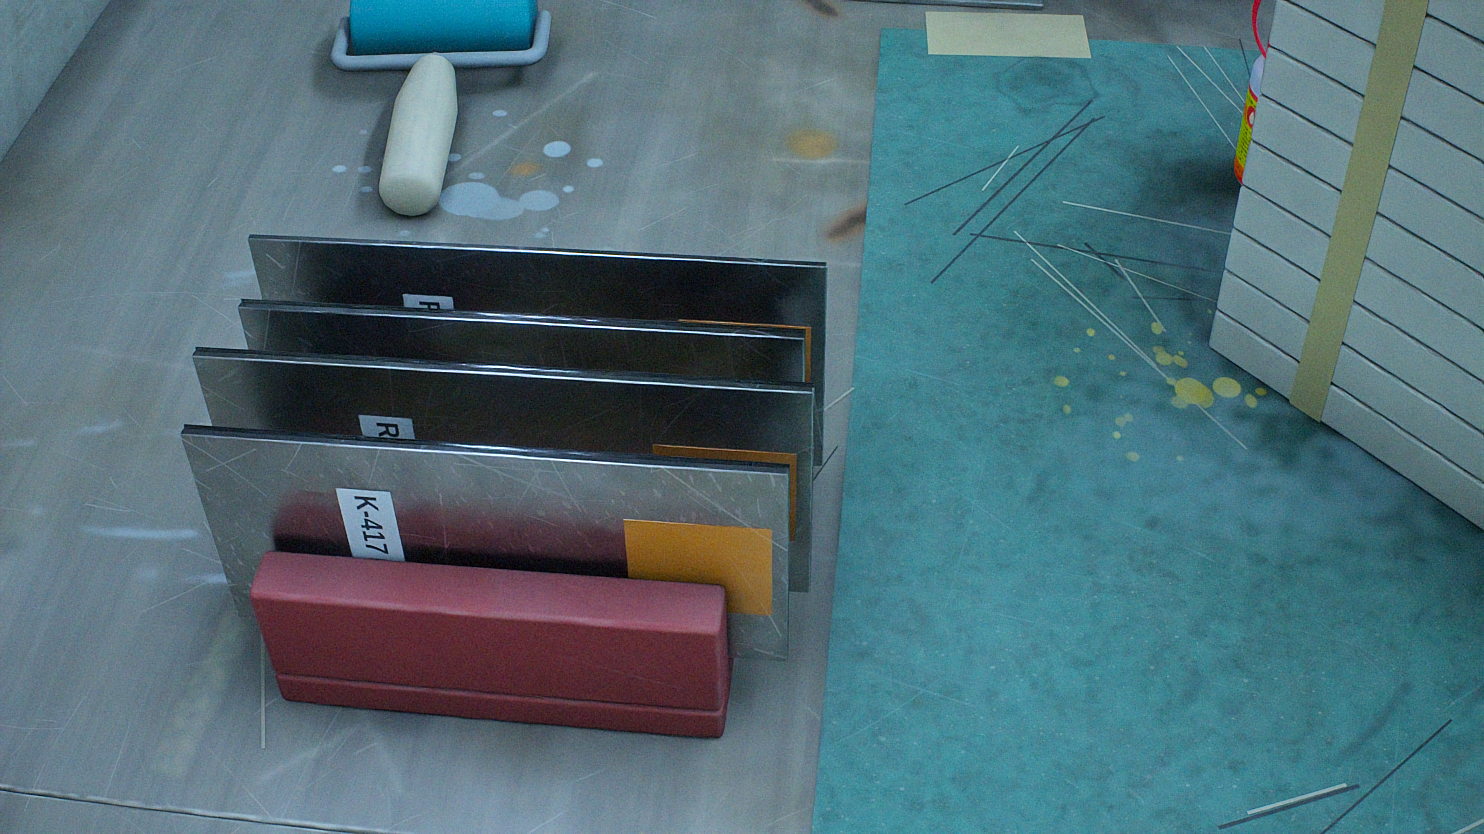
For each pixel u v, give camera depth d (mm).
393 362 449
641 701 460
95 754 467
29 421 561
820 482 535
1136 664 483
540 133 667
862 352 576
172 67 709
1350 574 504
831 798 455
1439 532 514
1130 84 684
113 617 502
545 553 452
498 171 650
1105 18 719
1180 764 459
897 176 643
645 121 671
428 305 496
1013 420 552
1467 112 449
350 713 477
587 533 445
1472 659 480
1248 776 455
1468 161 456
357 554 461
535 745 469
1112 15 721
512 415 454
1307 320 532
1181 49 702
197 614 502
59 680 485
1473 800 446
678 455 457
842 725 471
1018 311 589
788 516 434
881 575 508
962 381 565
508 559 455
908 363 572
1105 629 492
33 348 587
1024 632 492
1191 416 552
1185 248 611
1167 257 608
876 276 603
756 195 637
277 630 457
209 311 598
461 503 443
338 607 448
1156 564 509
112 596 507
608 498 436
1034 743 465
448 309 469
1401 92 463
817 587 506
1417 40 451
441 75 657
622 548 448
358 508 448
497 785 460
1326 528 517
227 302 601
